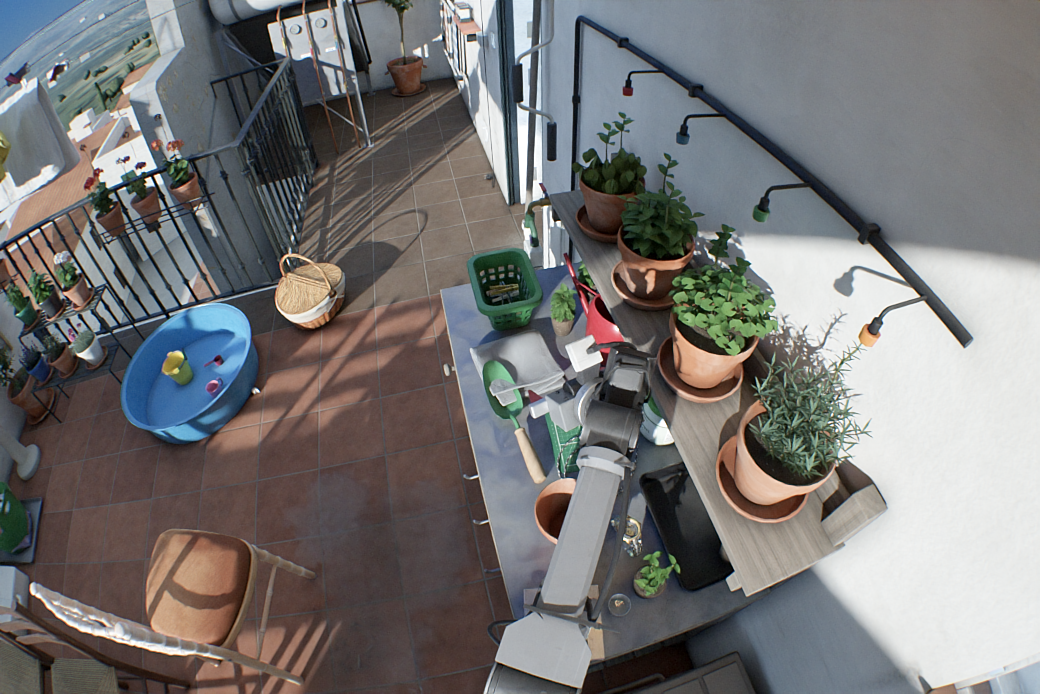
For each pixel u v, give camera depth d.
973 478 0.396
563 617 0.387
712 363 0.693
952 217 0.381
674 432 0.742
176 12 2.149
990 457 0.371
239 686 1.271
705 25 0.700
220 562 1.126
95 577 1.435
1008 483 0.346
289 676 1.247
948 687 0.416
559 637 0.381
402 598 1.549
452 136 3.856
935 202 0.399
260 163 2.214
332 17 2.903
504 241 2.858
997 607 0.342
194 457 1.887
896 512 0.524
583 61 1.273
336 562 1.624
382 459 1.920
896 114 0.414
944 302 0.416
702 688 0.889
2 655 0.727
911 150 0.410
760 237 0.732
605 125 0.893
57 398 2.069
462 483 1.854
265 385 2.166
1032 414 0.314
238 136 1.957
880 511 0.532
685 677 0.909
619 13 0.979
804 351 0.682
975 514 0.392
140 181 1.742
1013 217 0.306
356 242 2.895
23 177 0.961
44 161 0.965
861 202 0.507
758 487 0.593
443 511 1.775
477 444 1.003
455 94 4.548
